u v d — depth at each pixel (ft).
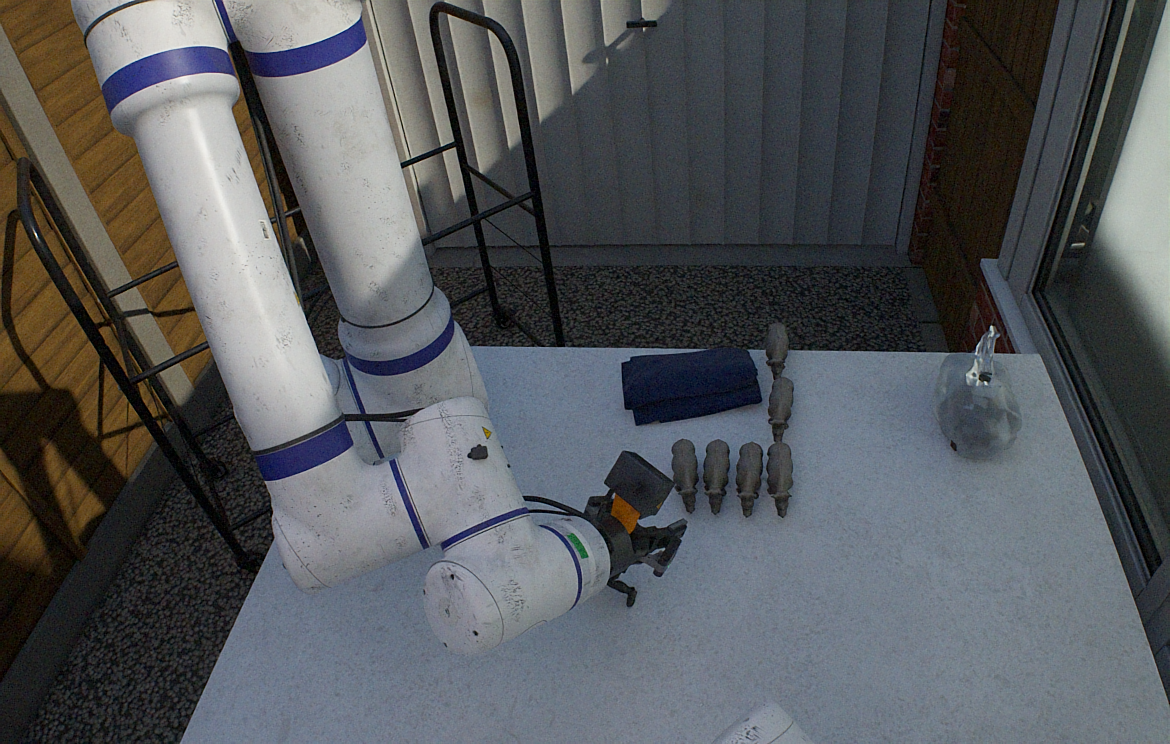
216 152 2.212
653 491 2.785
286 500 2.370
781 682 3.053
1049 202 5.392
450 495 2.489
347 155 2.643
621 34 8.796
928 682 2.955
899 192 9.604
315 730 3.100
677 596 3.421
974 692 2.890
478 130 9.932
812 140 9.330
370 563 2.463
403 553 2.509
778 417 3.940
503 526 2.482
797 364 4.451
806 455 3.939
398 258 3.008
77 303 5.069
